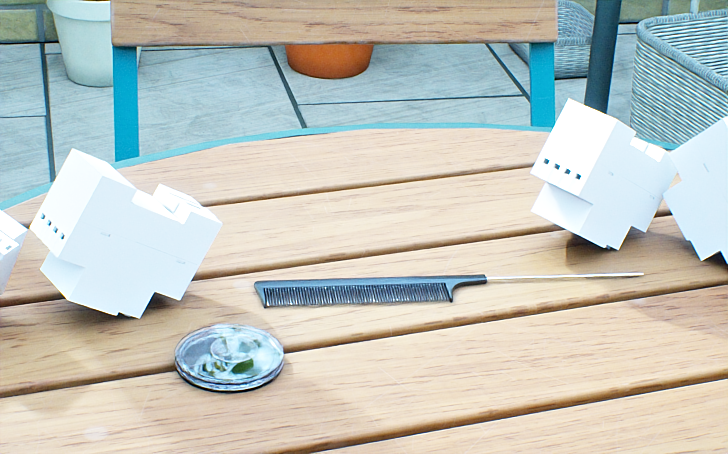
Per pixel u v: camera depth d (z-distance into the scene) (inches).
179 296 31.98
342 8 55.39
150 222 30.79
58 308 31.88
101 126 109.24
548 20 56.49
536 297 33.14
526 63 123.69
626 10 132.56
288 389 29.60
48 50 121.66
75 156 30.57
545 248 35.14
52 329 31.14
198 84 116.85
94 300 30.83
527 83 119.96
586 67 120.66
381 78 119.51
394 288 33.19
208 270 33.60
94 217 30.00
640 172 34.58
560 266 34.42
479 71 121.71
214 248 34.45
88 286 30.60
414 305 32.62
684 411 29.52
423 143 39.96
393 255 34.53
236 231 35.22
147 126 109.61
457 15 56.00
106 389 29.33
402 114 113.49
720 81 92.59
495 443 28.33
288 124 111.05
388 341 31.30
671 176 35.50
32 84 115.38
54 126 108.88
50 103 112.50
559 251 35.04
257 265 33.93
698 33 103.43
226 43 54.87
